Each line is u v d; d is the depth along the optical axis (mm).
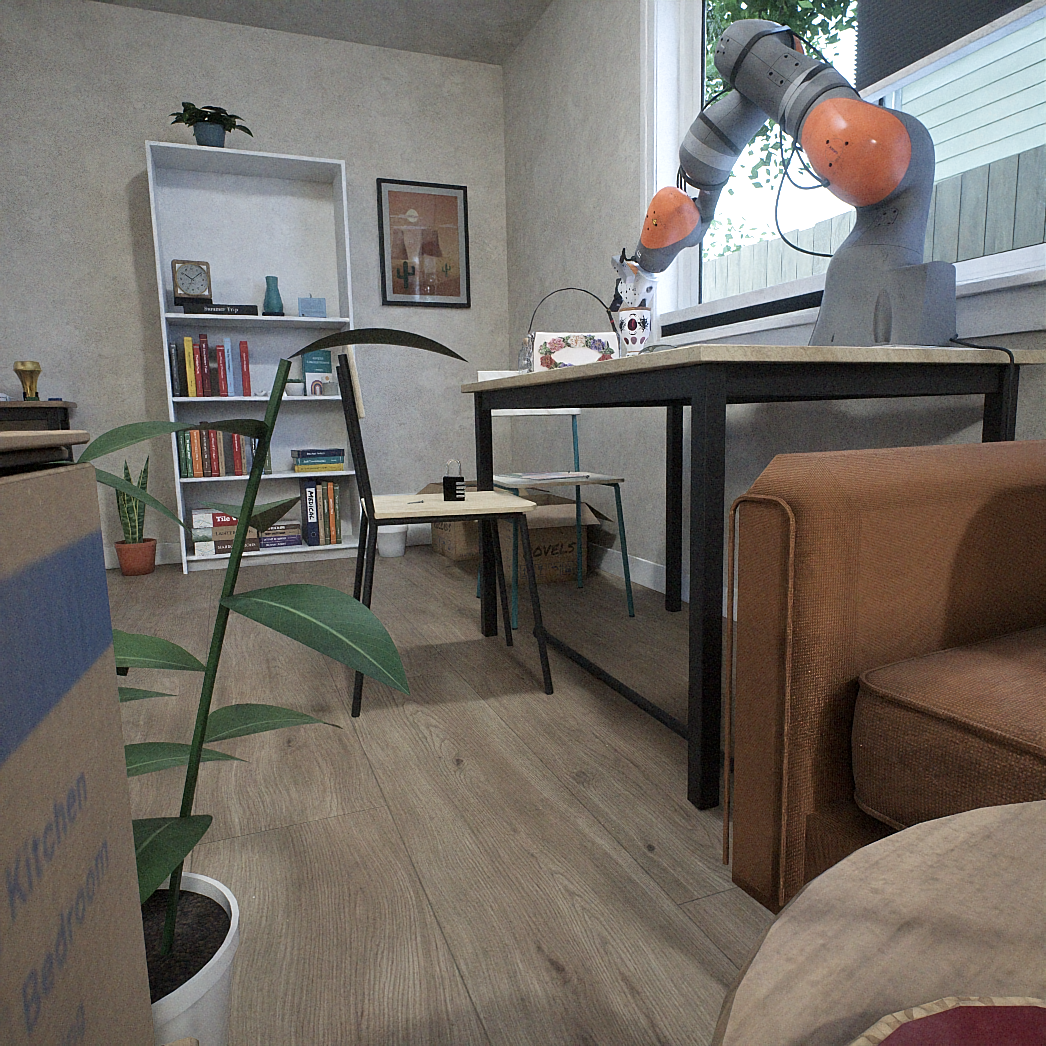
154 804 1303
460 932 960
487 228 3938
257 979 887
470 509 1683
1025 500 731
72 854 163
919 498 665
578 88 3108
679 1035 794
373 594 2845
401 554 3631
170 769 1434
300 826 1221
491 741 1526
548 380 1610
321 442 3741
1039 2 1417
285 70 3494
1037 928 188
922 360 1254
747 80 1566
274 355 3609
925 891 203
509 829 1198
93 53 3214
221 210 3447
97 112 3246
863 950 181
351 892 1047
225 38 3388
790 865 685
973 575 706
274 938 957
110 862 190
